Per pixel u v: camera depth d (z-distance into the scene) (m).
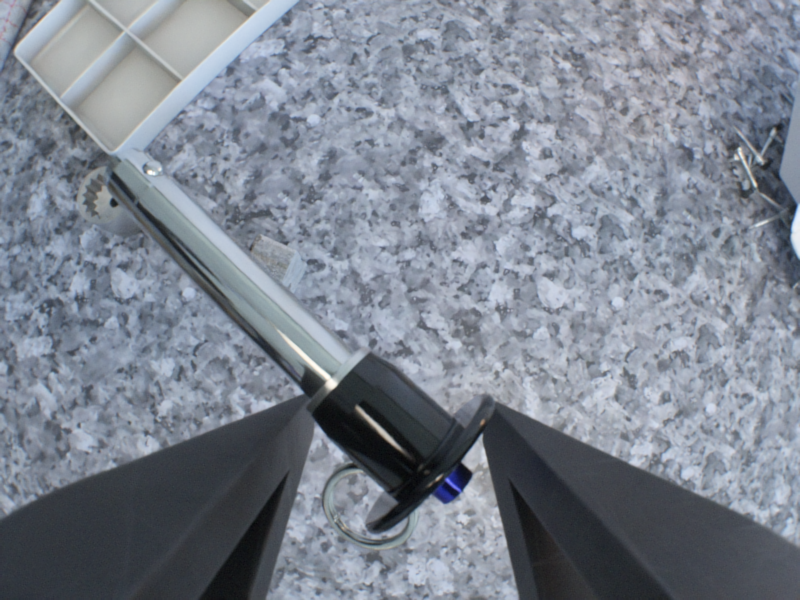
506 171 0.431
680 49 0.454
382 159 0.427
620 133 0.440
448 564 0.394
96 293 0.405
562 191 0.431
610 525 0.056
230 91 0.428
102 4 0.431
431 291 0.417
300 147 0.425
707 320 0.425
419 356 0.411
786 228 0.439
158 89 0.423
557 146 0.435
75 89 0.400
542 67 0.443
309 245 0.417
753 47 0.460
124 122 0.419
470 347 0.414
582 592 0.075
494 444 0.102
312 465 0.399
